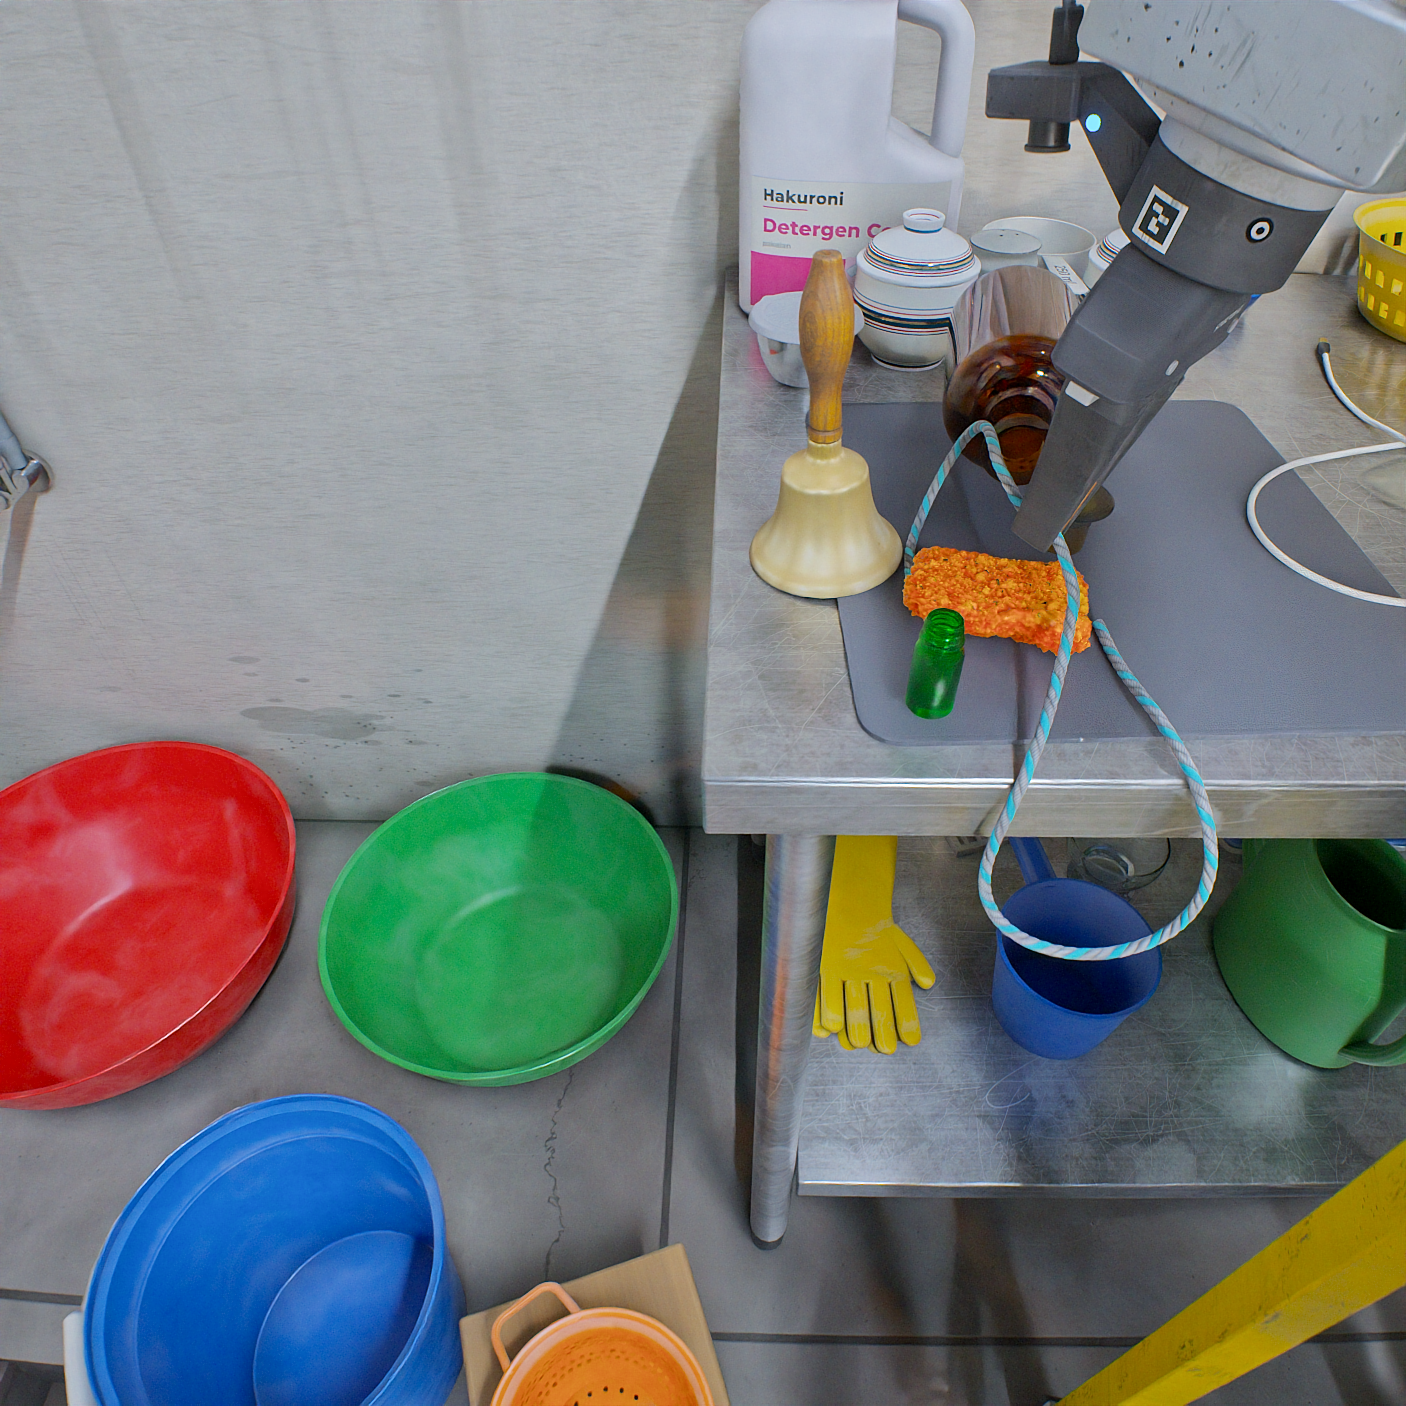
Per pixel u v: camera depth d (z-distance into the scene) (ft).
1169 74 0.838
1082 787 1.336
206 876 4.384
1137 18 0.833
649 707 4.049
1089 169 2.550
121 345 2.980
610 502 3.349
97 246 2.762
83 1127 3.569
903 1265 3.205
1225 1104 2.862
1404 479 1.878
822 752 1.373
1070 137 2.497
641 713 4.076
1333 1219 1.389
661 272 2.789
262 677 3.995
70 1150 3.505
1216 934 3.239
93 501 3.398
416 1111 3.617
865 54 1.985
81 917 4.225
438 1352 2.653
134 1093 3.668
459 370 3.020
